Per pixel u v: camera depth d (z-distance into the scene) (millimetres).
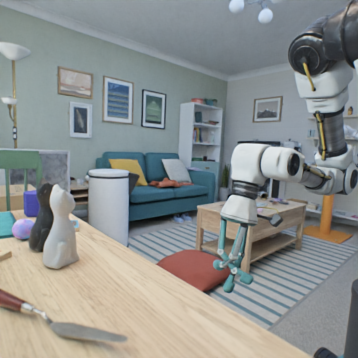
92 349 214
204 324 251
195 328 245
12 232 466
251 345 226
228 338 234
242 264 1822
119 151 3459
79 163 3112
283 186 4024
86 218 3169
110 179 2081
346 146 703
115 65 3266
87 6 2517
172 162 3536
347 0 2241
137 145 3638
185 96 4131
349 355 542
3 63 2483
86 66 3022
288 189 4031
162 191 2909
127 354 210
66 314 256
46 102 2782
